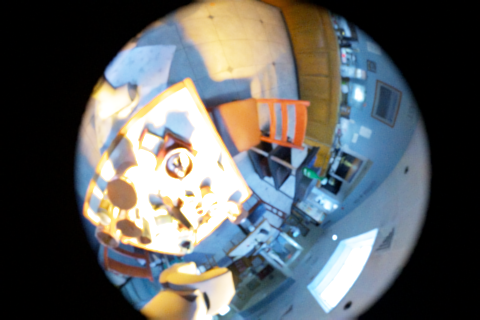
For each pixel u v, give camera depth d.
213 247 2.227
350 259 1.703
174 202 0.390
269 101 0.703
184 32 0.263
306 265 3.488
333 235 3.369
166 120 0.249
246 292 3.998
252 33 0.605
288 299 1.755
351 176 2.940
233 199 0.655
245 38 0.629
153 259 0.532
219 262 3.040
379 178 1.536
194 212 0.493
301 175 1.089
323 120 1.682
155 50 0.095
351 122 1.588
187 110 0.282
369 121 1.199
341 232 2.768
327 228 5.104
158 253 0.724
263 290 3.767
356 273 1.081
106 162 0.124
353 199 2.679
